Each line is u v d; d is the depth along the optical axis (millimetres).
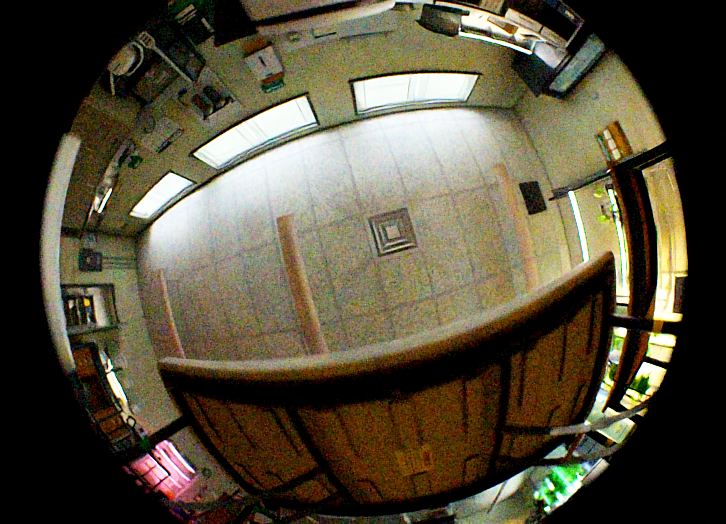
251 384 282
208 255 2672
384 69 1712
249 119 1893
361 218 2545
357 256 2523
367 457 260
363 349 281
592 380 178
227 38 160
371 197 2552
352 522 2086
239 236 2642
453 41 1230
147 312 2759
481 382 250
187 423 206
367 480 251
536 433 152
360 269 2512
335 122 2575
